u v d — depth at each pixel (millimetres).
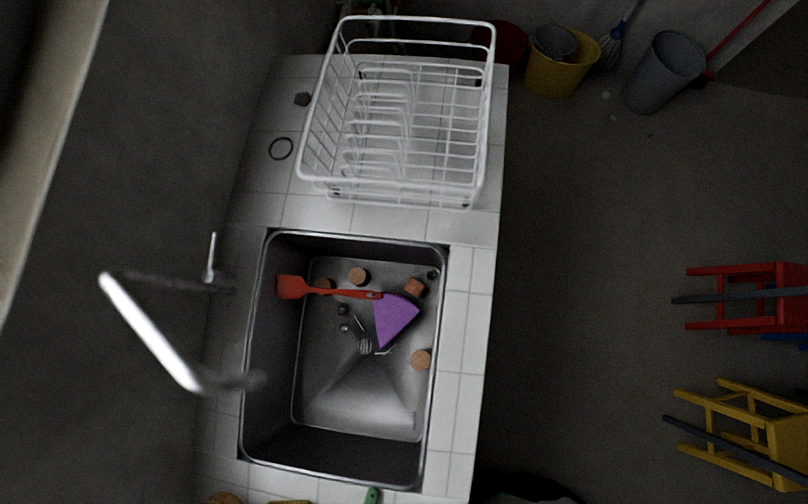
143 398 380
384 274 708
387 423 669
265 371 556
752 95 1458
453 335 505
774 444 810
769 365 1277
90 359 303
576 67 1201
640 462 1238
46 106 260
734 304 1316
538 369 1294
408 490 479
